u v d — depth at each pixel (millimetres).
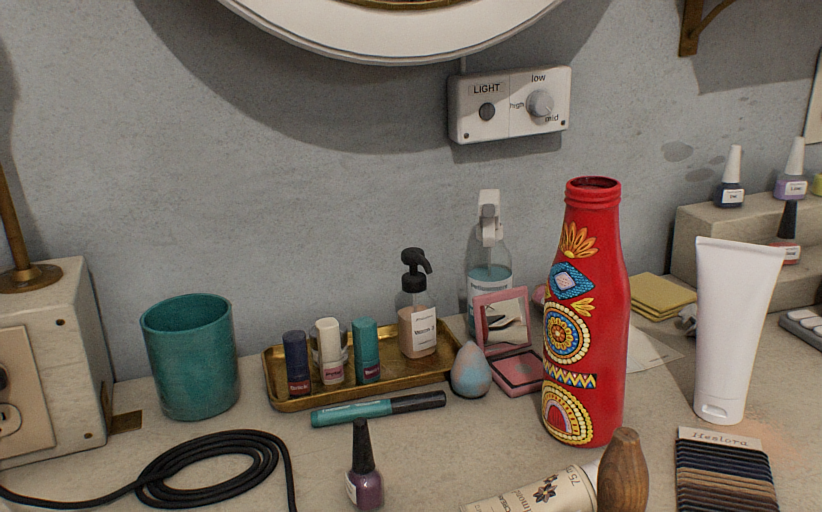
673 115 879
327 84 738
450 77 766
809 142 948
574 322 573
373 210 802
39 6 644
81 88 674
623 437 379
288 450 636
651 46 837
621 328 579
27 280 639
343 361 759
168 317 707
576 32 803
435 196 820
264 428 667
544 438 635
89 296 688
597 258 558
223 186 742
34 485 618
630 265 940
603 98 842
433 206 823
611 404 602
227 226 758
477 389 679
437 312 875
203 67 698
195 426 676
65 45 659
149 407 709
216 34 691
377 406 666
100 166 701
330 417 658
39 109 670
